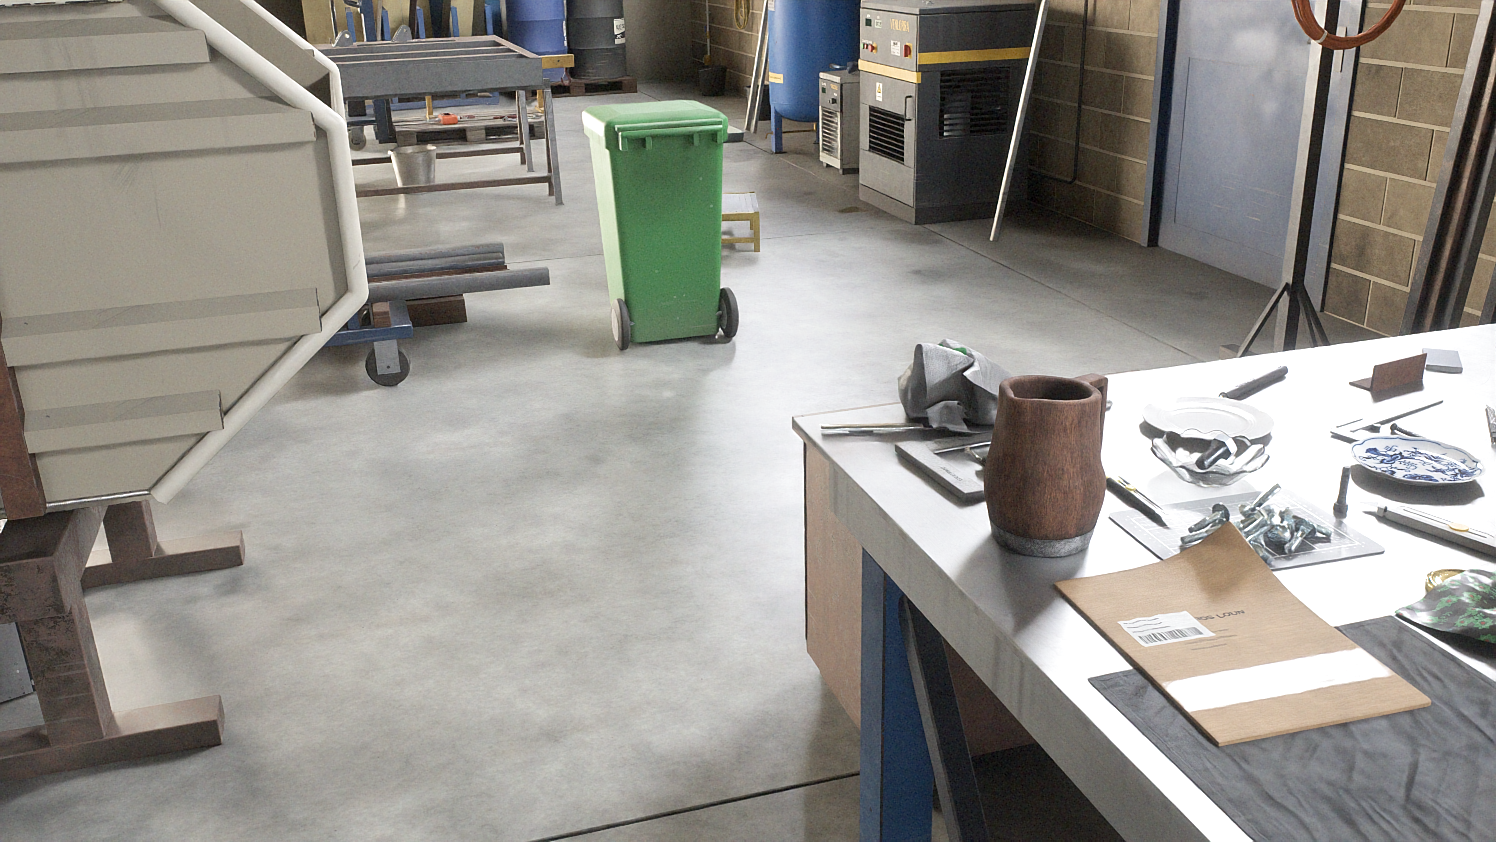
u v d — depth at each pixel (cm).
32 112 209.8
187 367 231.1
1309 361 197.3
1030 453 134.6
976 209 701.9
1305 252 428.9
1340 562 136.1
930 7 655.9
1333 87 506.3
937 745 160.6
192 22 209.2
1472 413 175.2
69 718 250.9
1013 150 639.5
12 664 277.0
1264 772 103.0
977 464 163.2
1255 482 155.8
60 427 224.6
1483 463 159.3
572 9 1272.2
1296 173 422.2
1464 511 146.8
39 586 232.6
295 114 218.6
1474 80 322.5
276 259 229.3
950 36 663.7
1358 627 123.4
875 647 171.7
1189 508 149.0
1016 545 139.5
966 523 147.4
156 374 230.0
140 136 212.6
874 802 180.4
